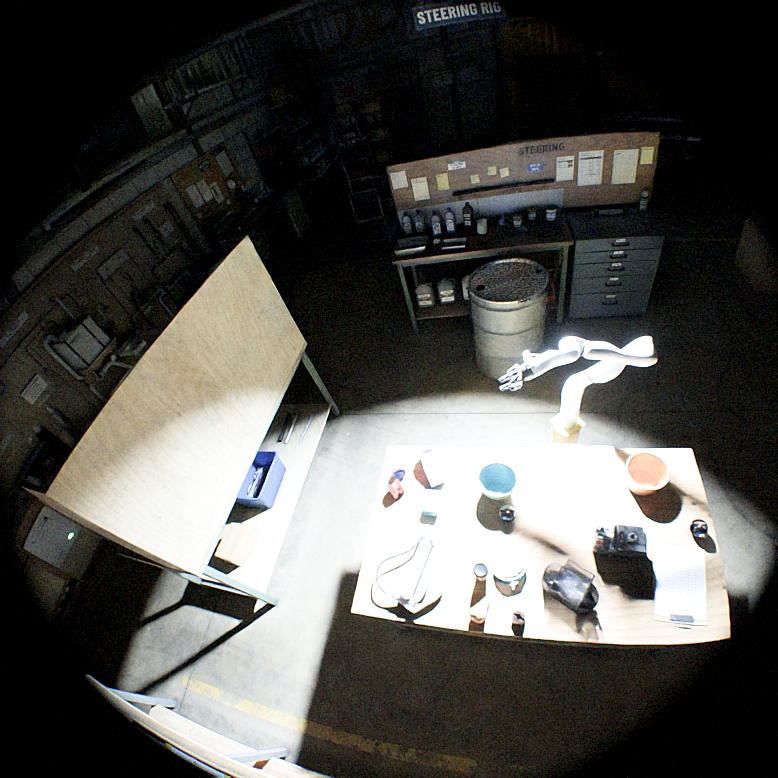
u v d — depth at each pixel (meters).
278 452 3.107
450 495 1.829
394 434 3.176
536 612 1.400
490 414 3.062
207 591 2.632
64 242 3.192
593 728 1.588
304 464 2.952
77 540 2.852
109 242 3.647
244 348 2.176
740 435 2.359
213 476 1.917
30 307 2.864
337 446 3.247
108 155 3.639
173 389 1.680
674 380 2.809
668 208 4.507
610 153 2.753
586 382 1.741
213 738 1.781
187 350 1.763
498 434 2.917
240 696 2.096
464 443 2.941
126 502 1.422
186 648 2.369
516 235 3.126
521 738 1.657
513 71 5.161
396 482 1.876
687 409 2.616
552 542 1.561
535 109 5.476
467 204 3.258
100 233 3.530
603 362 1.570
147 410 1.541
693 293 3.376
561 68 4.889
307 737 1.876
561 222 3.105
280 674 2.146
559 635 1.323
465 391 3.294
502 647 1.979
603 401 2.865
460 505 1.782
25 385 2.850
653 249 2.795
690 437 2.470
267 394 2.386
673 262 3.753
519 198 3.225
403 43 6.906
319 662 2.150
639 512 1.537
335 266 5.557
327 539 2.693
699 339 3.000
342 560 2.561
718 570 1.286
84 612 2.712
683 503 1.502
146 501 1.517
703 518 1.435
